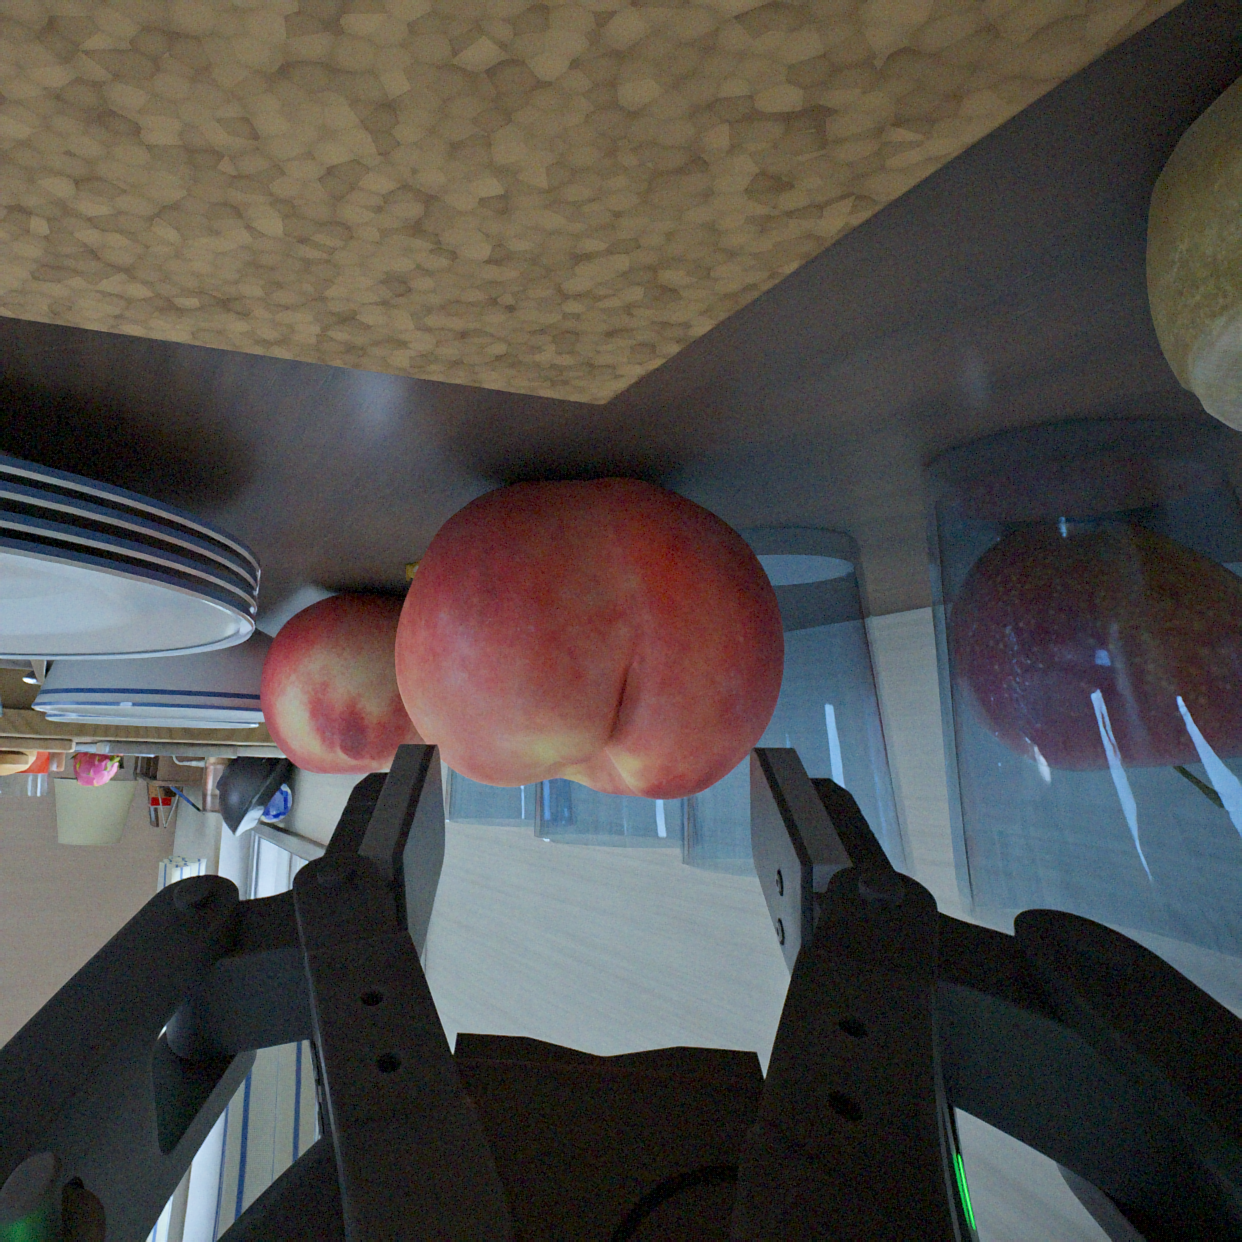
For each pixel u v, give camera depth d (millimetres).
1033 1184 379
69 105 86
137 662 449
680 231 103
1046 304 148
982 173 117
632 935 629
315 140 89
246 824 1627
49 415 213
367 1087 85
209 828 2672
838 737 480
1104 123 108
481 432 215
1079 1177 107
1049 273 139
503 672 201
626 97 82
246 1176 1030
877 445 215
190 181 97
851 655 479
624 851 652
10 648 364
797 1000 91
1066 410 191
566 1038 690
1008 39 74
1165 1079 93
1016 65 77
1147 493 244
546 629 200
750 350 168
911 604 415
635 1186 80
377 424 212
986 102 81
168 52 79
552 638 200
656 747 203
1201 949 331
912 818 429
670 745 203
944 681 423
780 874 135
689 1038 559
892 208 125
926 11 72
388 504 279
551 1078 91
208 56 79
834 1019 89
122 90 84
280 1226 79
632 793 229
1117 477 232
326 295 119
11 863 3368
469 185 96
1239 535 281
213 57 79
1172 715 237
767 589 218
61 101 85
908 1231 70
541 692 199
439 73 80
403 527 306
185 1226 2166
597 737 204
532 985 751
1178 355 113
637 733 204
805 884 123
